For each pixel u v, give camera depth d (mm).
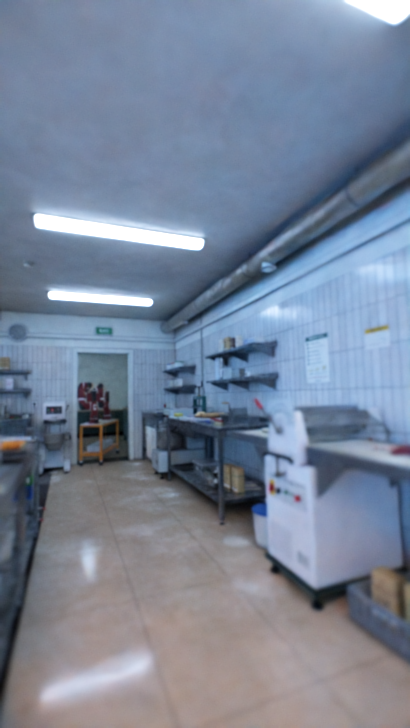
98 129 2031
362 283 2626
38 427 6185
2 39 1523
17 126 2000
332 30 1512
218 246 3657
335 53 1613
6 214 2944
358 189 2300
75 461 6347
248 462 4258
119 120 1968
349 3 1411
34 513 3071
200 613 1973
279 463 2317
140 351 6942
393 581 1782
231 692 1454
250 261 3625
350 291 2737
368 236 2531
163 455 5143
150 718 1347
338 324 2857
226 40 1542
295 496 2104
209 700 1419
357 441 2334
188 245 3462
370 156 2316
